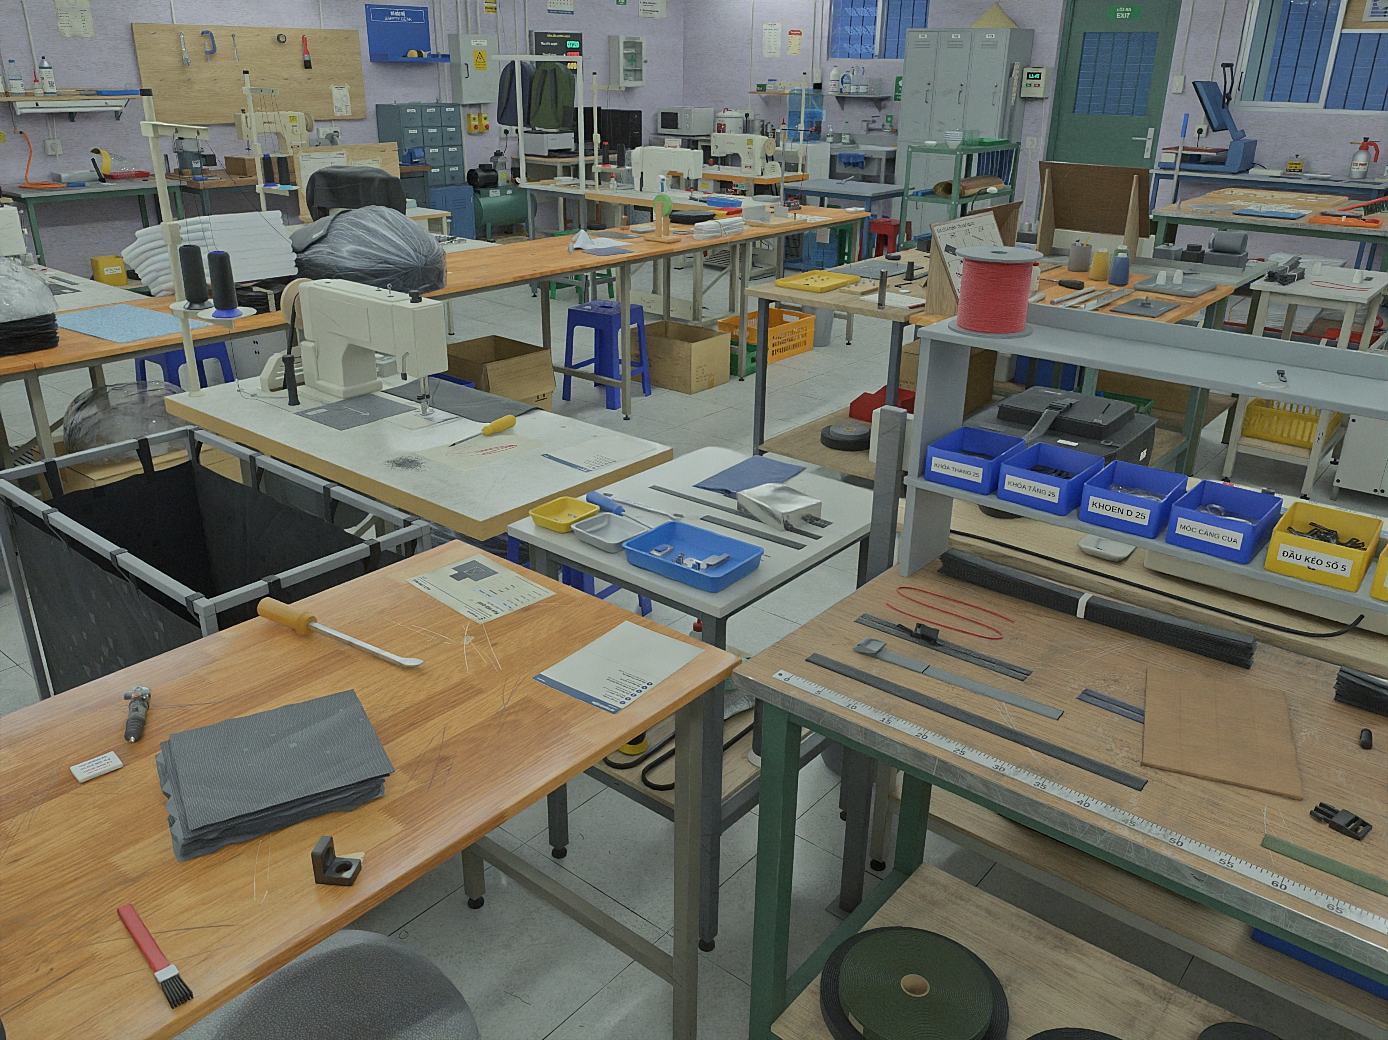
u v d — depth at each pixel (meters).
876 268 4.265
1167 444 4.168
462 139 9.088
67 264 7.002
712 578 1.738
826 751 2.581
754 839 2.356
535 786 1.291
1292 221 5.368
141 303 3.727
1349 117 7.522
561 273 4.501
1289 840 1.156
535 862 2.280
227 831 1.183
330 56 7.984
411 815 1.239
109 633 2.125
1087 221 4.525
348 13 8.045
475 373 4.604
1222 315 4.199
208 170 7.165
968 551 1.866
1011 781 1.245
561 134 9.398
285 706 1.375
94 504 2.435
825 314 6.307
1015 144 7.464
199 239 3.524
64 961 1.034
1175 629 1.528
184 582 2.649
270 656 1.561
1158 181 7.908
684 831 1.656
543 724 1.411
